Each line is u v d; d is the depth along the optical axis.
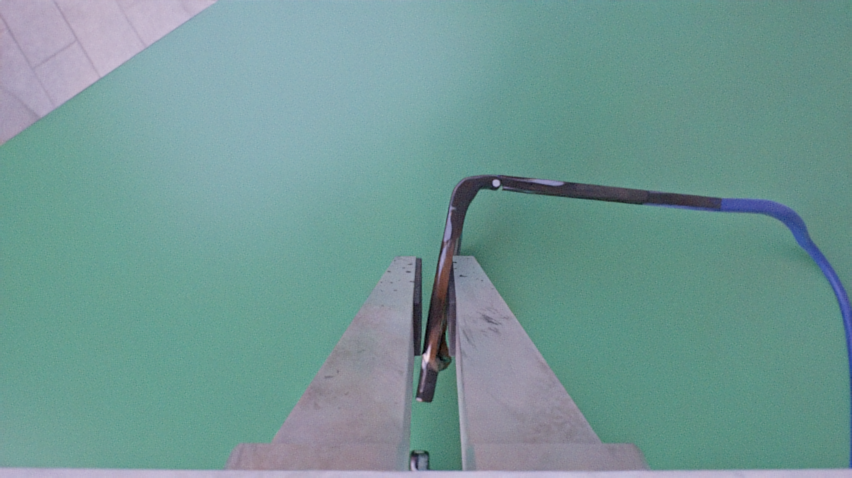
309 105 0.212
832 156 0.203
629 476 0.077
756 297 0.199
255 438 0.200
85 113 0.215
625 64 0.210
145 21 1.038
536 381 0.121
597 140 0.207
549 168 0.207
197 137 0.213
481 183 0.170
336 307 0.204
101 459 0.201
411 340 0.149
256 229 0.208
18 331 0.207
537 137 0.208
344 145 0.210
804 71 0.207
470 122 0.210
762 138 0.205
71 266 0.209
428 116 0.210
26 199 0.213
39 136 0.215
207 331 0.205
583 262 0.203
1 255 0.211
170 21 1.037
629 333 0.199
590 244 0.203
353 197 0.208
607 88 0.209
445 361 0.179
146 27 1.037
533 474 0.078
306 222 0.208
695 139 0.206
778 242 0.201
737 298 0.199
